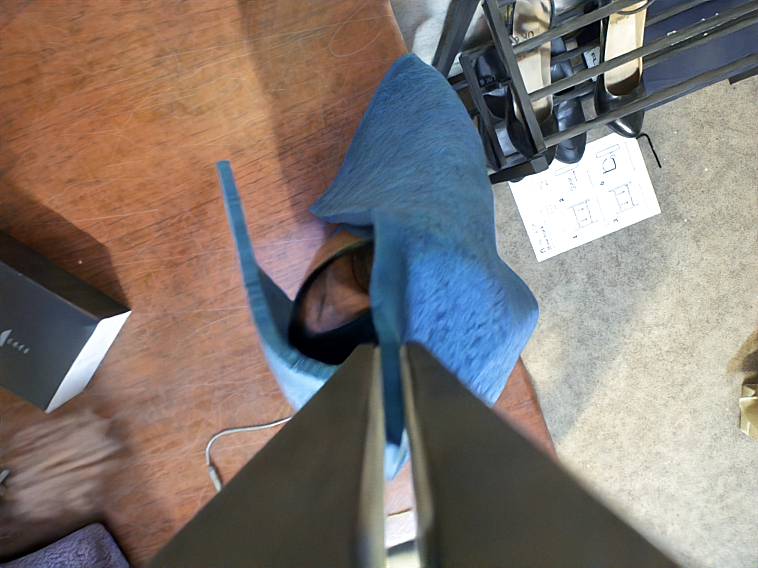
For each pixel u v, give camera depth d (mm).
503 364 114
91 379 318
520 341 172
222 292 307
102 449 325
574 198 1035
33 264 288
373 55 283
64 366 279
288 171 294
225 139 292
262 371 314
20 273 272
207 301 308
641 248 1049
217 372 315
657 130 1011
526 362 1094
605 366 1091
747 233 1039
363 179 216
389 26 280
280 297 200
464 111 231
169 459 325
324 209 253
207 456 322
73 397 320
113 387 318
